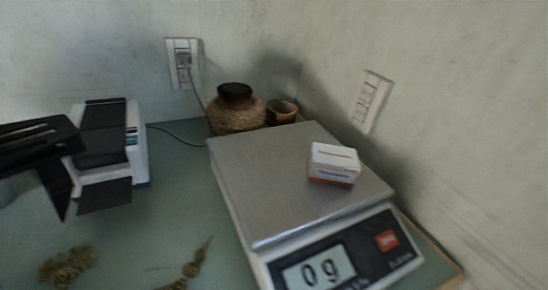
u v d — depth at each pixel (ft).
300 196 1.153
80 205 1.139
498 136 1.055
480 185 1.152
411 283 1.150
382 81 1.467
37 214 1.227
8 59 1.440
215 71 2.045
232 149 1.394
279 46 2.172
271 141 1.504
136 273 1.051
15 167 0.658
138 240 1.174
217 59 1.993
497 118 1.047
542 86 0.907
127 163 1.333
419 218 1.483
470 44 1.089
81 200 1.162
